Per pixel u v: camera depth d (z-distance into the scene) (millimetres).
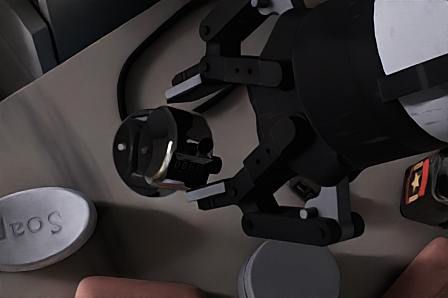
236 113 560
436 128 257
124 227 522
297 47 288
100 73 556
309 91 281
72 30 667
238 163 548
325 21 280
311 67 279
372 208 550
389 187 557
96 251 514
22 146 531
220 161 404
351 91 266
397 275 536
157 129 399
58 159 531
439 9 234
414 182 535
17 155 528
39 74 731
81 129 541
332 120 279
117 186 531
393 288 512
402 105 255
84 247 514
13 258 480
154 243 521
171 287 489
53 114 541
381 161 295
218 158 405
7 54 892
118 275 511
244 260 525
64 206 491
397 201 554
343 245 538
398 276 536
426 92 246
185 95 391
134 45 567
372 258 538
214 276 519
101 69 557
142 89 556
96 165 533
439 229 551
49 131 537
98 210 523
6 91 1254
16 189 521
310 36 284
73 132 539
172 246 522
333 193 319
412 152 281
